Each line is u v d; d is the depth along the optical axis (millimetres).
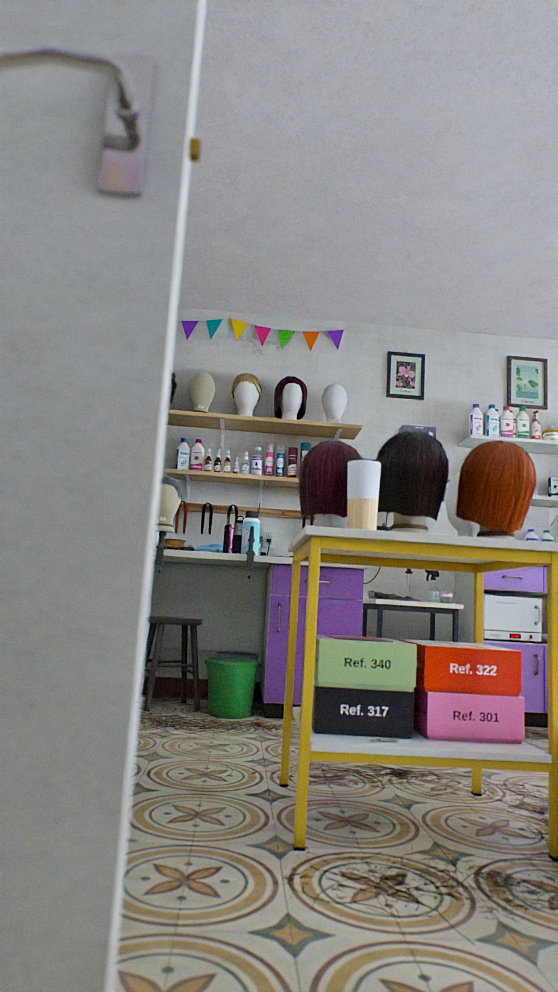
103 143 614
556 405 4074
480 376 4070
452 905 1250
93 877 518
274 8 1959
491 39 2018
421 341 4081
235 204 2936
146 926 1099
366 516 1633
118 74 573
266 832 1587
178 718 3011
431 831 1668
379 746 1531
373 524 1641
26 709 534
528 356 4114
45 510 561
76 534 559
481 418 3835
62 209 606
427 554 1610
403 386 4017
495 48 2049
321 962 1022
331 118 2385
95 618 549
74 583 553
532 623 3508
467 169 2612
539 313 3798
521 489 1695
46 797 525
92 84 629
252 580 3735
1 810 521
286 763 2003
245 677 3126
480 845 1589
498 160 2549
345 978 982
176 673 3663
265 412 3940
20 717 533
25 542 555
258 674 3692
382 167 2631
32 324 586
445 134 2429
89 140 619
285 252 3310
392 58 2110
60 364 582
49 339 585
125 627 550
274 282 3626
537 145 2456
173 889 1245
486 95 2236
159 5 647
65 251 600
